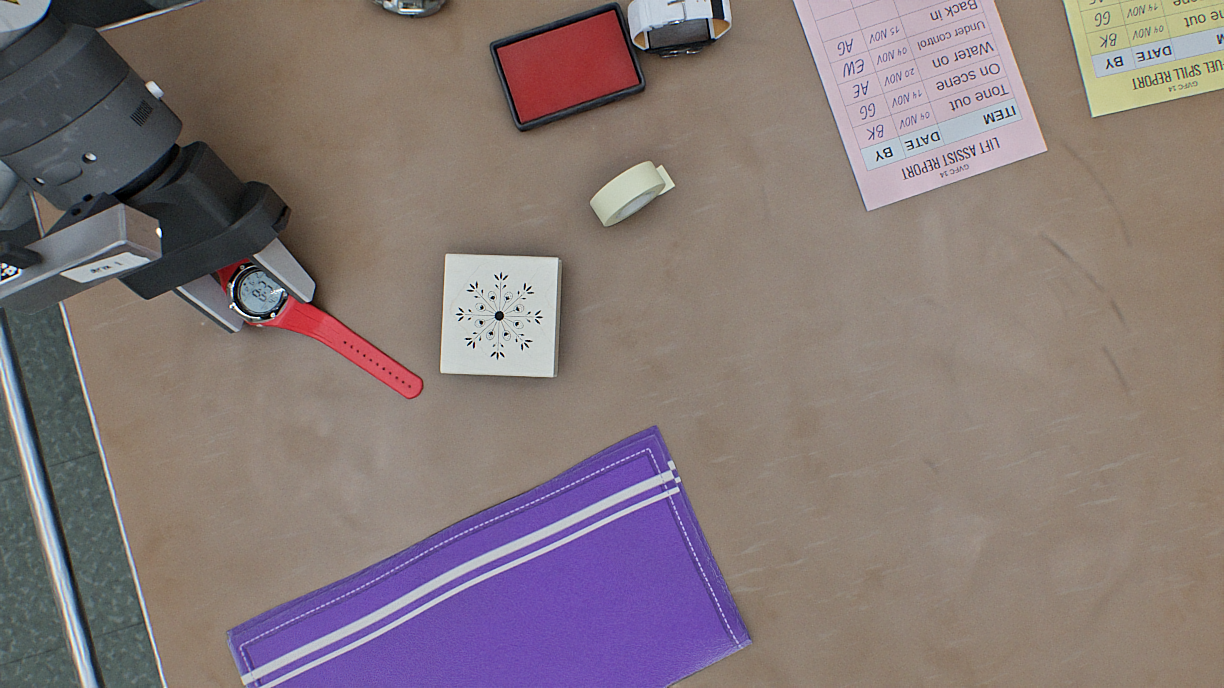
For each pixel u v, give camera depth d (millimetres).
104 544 1311
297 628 570
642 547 573
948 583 574
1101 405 578
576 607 571
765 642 573
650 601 571
